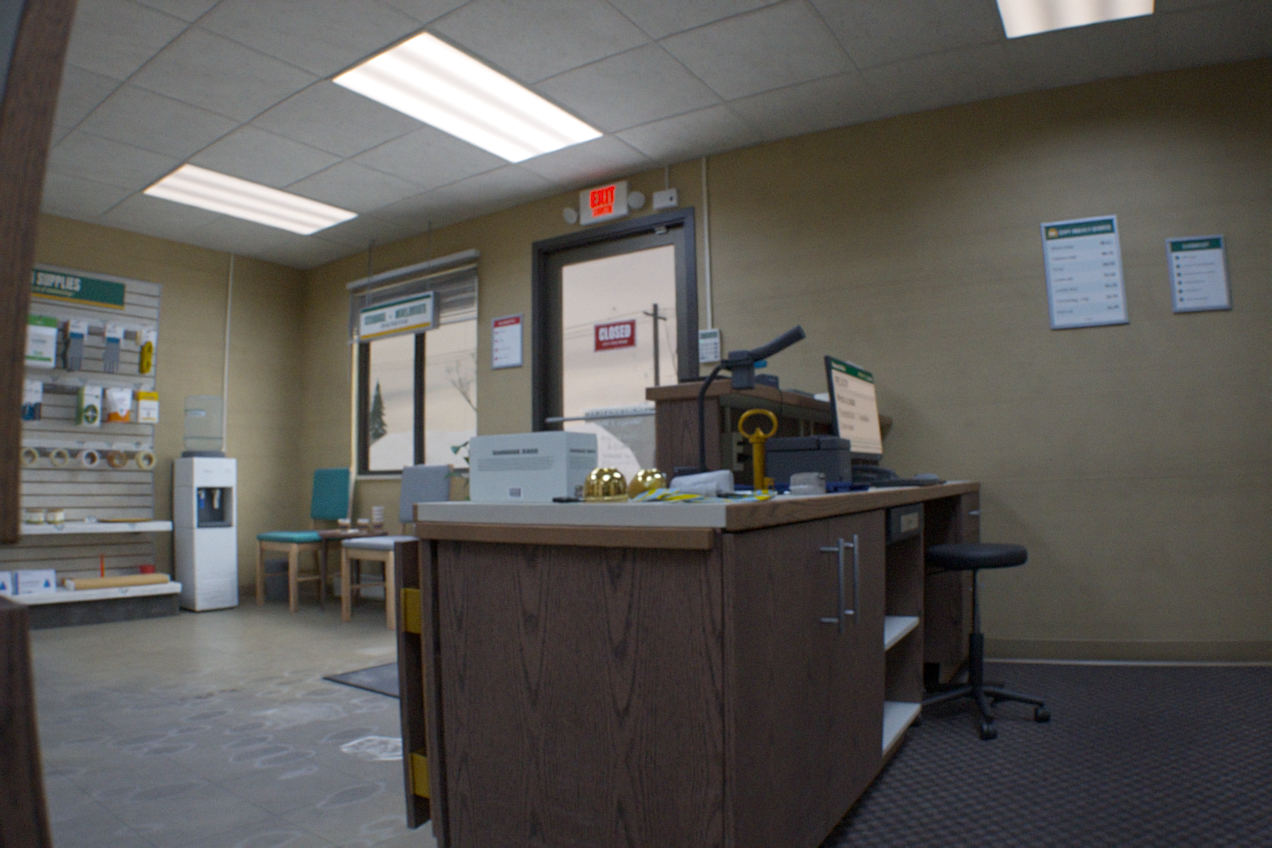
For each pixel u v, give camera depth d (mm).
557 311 4497
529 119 3498
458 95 3225
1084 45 2698
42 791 351
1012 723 2276
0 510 346
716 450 2066
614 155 3957
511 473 1447
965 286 3261
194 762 1992
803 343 3655
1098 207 2960
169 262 4826
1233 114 2650
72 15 376
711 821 1087
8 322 354
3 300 351
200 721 2377
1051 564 3012
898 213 3432
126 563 4461
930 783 1865
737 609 1099
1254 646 2545
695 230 3991
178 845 1472
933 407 3318
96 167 3568
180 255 4896
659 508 1162
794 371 3673
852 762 1548
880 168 3483
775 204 3760
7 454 351
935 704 2350
